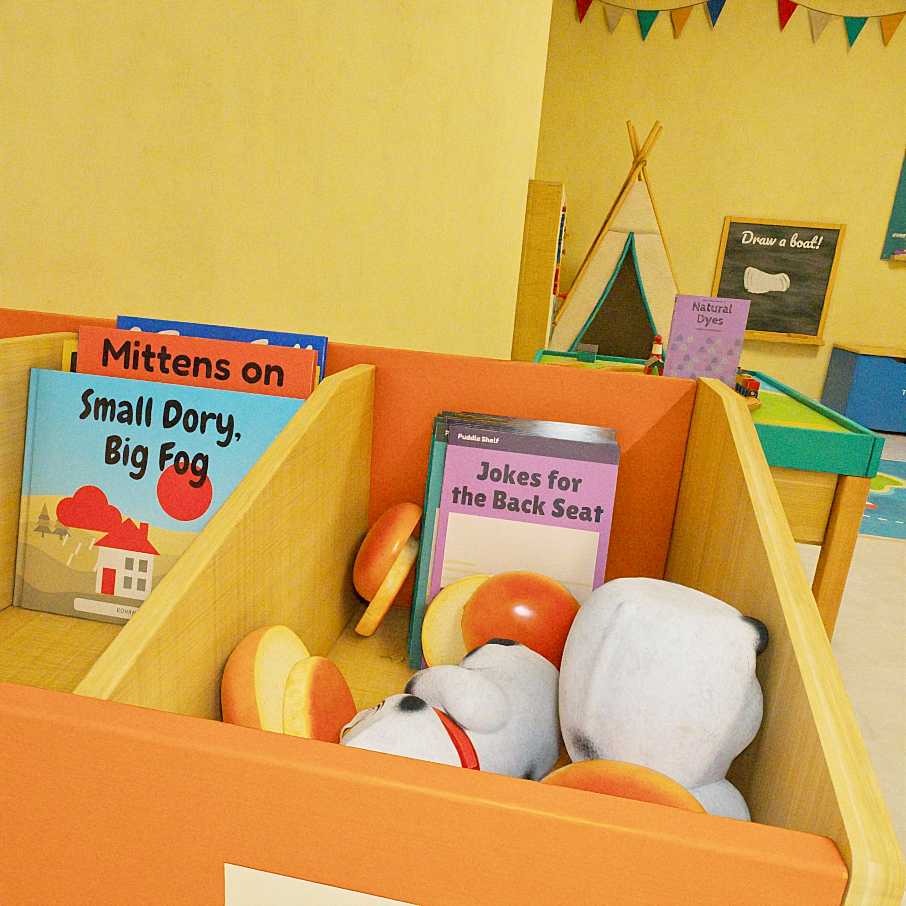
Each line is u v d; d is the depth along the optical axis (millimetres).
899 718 1270
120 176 1033
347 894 285
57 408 662
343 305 1440
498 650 478
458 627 595
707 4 3929
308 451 526
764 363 4384
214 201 1152
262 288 1264
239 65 1133
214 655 412
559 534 604
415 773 274
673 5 3984
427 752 381
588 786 320
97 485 659
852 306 4218
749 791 362
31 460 669
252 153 1187
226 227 1180
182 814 289
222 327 690
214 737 285
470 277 1910
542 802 265
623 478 671
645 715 330
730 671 330
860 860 246
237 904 296
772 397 1891
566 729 372
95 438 657
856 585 1842
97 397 655
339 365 691
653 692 330
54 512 667
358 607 730
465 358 669
